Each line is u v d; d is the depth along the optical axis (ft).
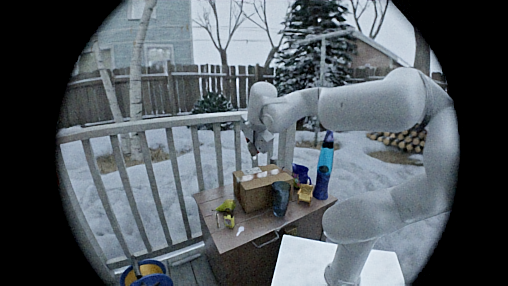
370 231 1.015
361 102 0.864
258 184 2.682
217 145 3.308
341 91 0.978
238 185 2.817
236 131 3.420
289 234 2.545
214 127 3.184
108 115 11.791
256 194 2.639
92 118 11.280
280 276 1.864
